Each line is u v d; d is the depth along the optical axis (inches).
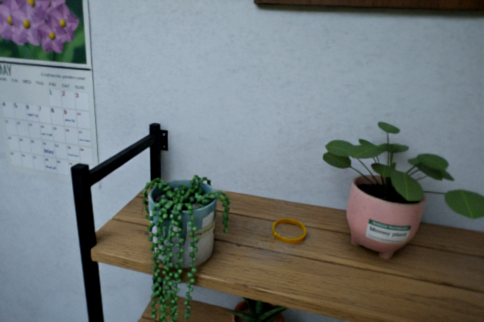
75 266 37.96
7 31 30.20
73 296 39.77
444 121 22.99
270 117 26.27
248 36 24.77
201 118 27.89
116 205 33.38
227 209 18.38
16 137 33.97
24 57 30.59
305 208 26.12
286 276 18.43
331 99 24.59
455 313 16.34
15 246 39.76
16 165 35.22
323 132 25.51
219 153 28.46
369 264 19.73
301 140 26.18
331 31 23.14
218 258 19.71
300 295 17.08
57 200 35.41
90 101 30.14
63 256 37.98
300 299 16.93
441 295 17.49
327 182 26.68
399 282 18.32
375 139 24.63
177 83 27.48
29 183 35.76
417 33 21.79
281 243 21.45
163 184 19.87
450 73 21.99
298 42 23.96
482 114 22.24
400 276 19.00
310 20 23.29
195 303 33.12
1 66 31.64
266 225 23.48
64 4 27.81
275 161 27.32
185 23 25.73
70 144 32.33
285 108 25.72
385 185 19.64
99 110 30.37
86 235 19.61
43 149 33.48
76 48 28.82
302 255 20.35
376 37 22.51
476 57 21.33
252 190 28.72
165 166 30.34
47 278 40.03
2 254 40.93
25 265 40.39
